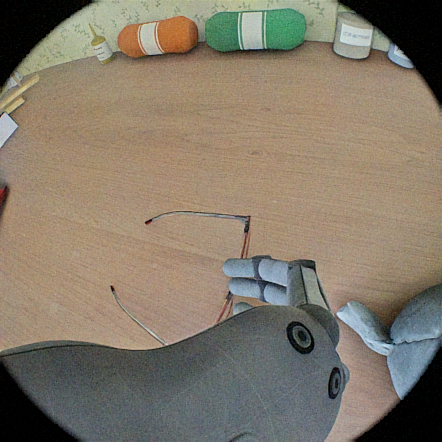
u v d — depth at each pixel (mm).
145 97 427
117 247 279
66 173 367
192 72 439
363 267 216
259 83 382
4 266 302
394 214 234
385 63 362
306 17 404
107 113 427
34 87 616
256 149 311
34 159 411
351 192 256
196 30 456
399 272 207
